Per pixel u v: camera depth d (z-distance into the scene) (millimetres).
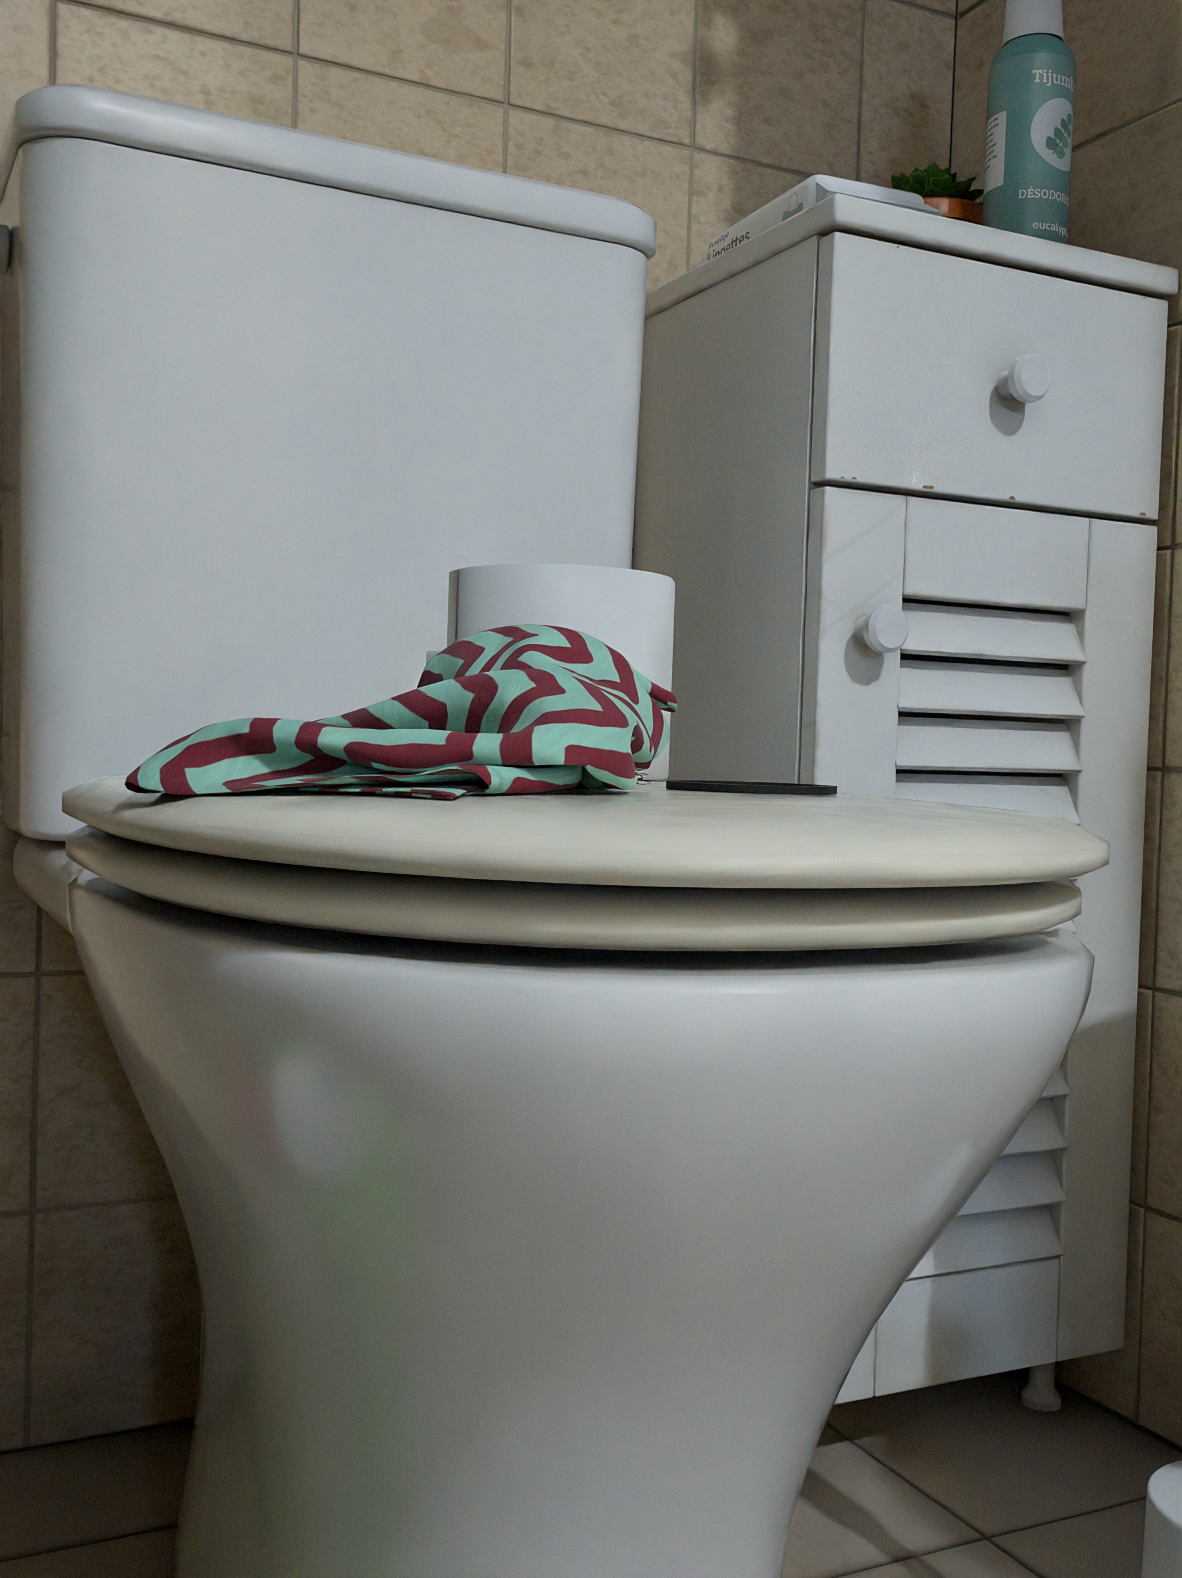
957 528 982
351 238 865
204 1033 495
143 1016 542
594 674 608
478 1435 515
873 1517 938
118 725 825
